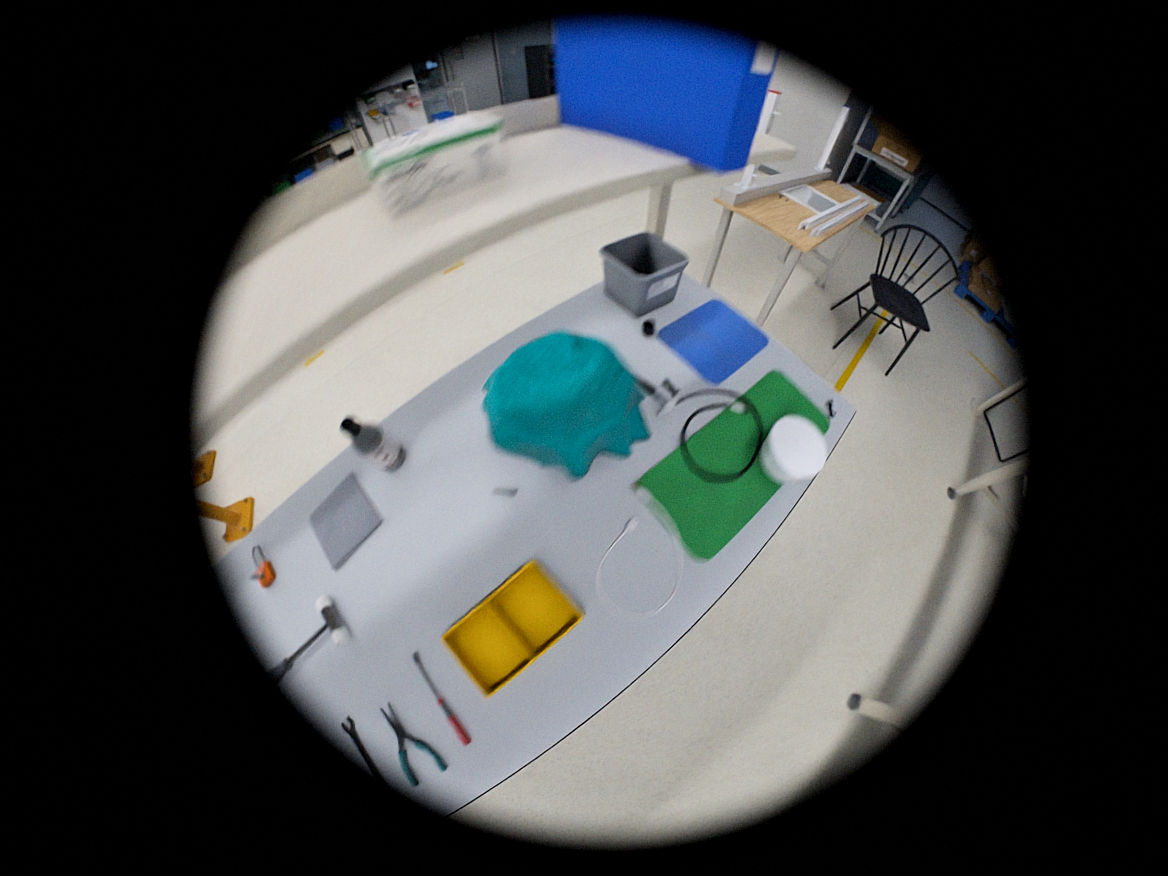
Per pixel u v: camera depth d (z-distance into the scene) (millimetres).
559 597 462
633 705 958
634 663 422
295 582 430
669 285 687
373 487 528
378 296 185
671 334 709
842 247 1744
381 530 493
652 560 496
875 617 1076
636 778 821
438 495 530
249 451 1329
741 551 503
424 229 207
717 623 1103
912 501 1326
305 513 492
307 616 406
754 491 547
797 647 1044
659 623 451
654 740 893
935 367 1796
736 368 673
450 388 632
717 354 688
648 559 497
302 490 513
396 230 209
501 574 477
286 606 407
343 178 242
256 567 420
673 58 201
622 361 524
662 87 232
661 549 504
